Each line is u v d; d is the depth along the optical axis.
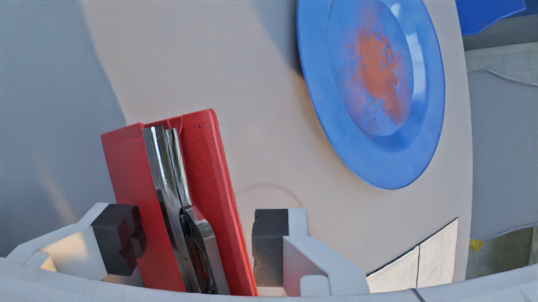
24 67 0.113
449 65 0.362
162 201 0.078
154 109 0.152
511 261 1.822
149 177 0.083
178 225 0.078
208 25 0.169
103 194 0.137
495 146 0.698
